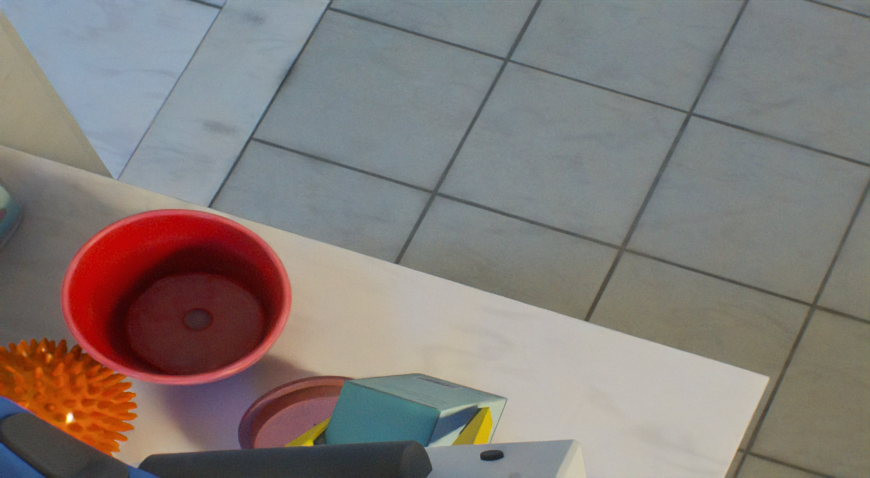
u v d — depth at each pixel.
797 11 1.957
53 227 0.980
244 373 0.955
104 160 1.884
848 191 1.889
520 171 1.889
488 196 1.879
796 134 1.909
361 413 0.582
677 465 0.943
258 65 1.924
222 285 0.964
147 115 1.902
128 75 1.917
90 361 0.904
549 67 1.929
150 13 1.941
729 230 1.872
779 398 1.813
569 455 0.478
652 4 1.957
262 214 1.868
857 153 1.903
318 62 1.926
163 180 1.878
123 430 0.891
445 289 0.973
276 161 1.887
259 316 0.959
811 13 1.957
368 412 0.582
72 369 0.882
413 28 1.941
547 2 1.955
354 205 1.873
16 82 1.119
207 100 1.909
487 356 0.961
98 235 0.881
